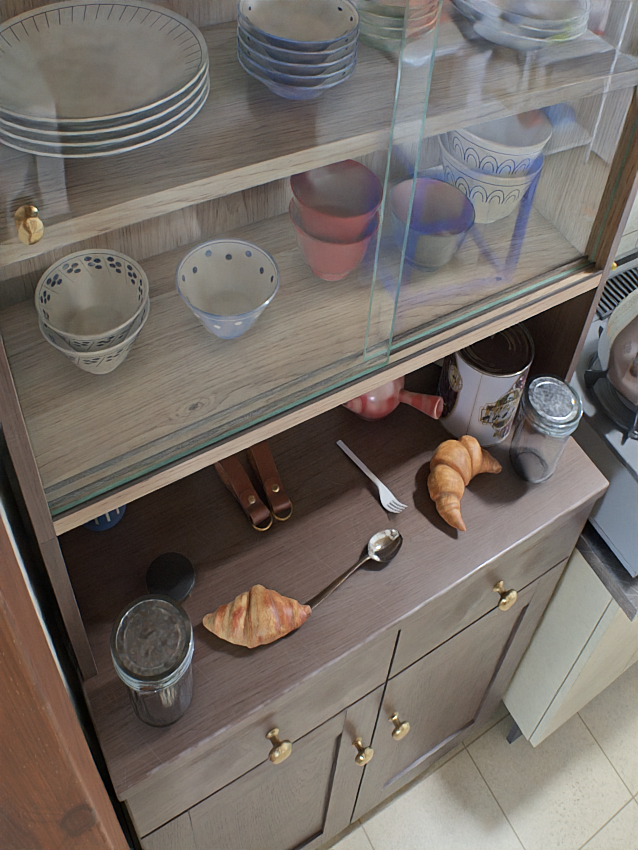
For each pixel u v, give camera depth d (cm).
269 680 85.2
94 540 94.0
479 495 104.7
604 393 119.7
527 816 155.3
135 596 89.9
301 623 88.1
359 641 89.4
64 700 47.8
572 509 105.2
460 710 143.0
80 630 76.5
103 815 48.4
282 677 85.6
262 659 86.7
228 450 73.2
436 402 103.8
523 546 102.0
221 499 100.0
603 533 120.7
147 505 98.1
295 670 86.3
